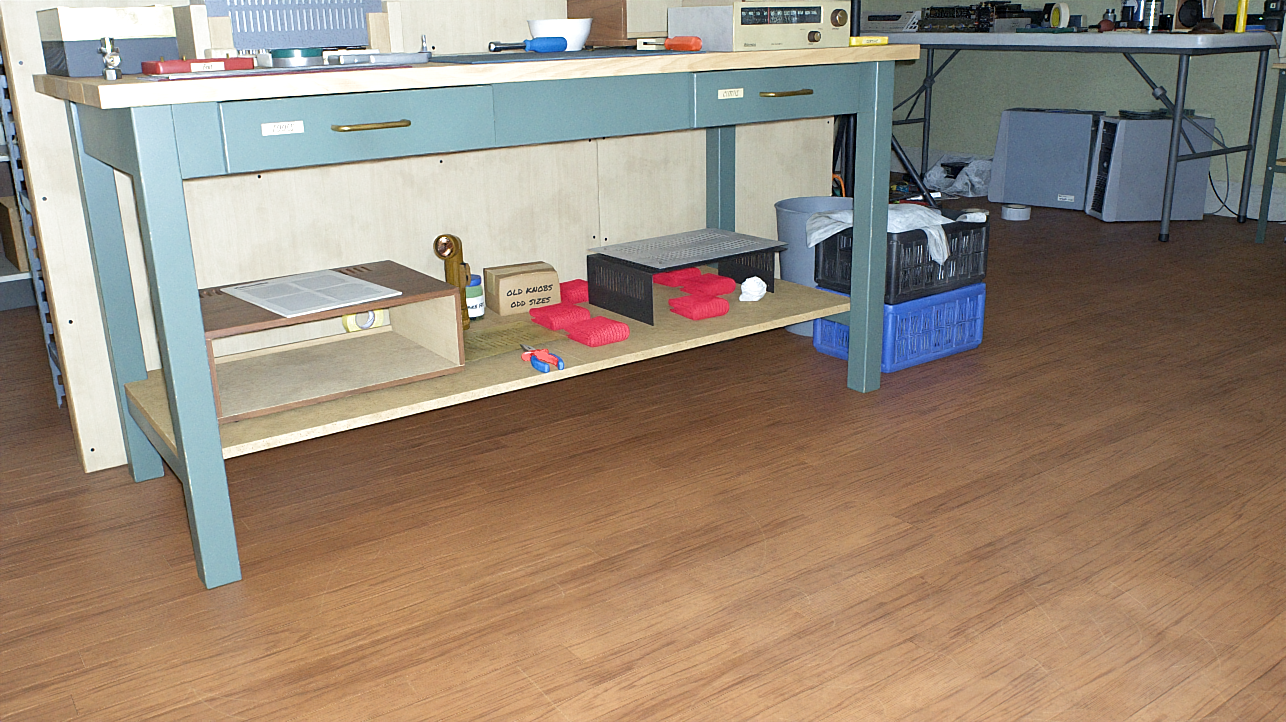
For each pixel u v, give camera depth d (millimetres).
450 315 1982
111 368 2019
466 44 2348
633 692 1387
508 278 2381
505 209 2500
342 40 1975
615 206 2678
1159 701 1338
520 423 2322
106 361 2070
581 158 2587
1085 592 1595
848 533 1797
